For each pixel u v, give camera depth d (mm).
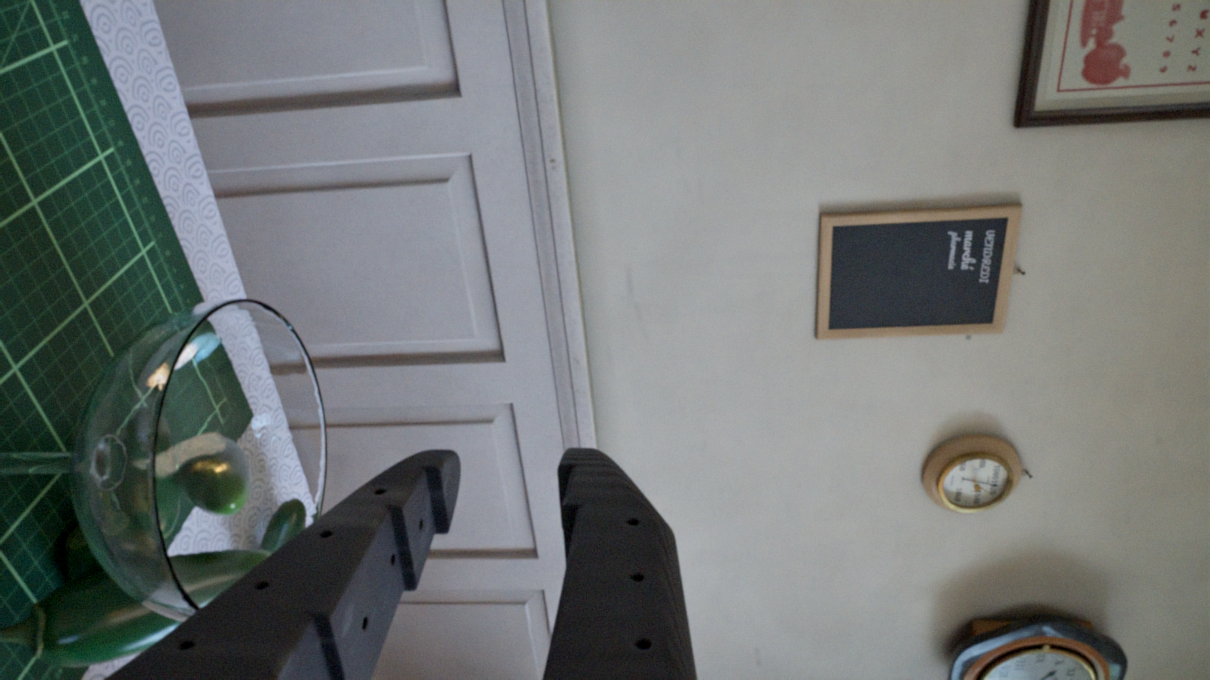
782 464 1555
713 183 1309
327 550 96
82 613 321
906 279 1350
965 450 1477
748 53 1211
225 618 86
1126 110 1184
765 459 1553
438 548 1722
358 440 1594
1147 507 1528
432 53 1238
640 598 87
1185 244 1286
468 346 1478
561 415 1515
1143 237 1287
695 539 1662
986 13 1156
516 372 1485
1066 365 1405
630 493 105
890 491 1563
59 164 365
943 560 1631
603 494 105
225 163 1343
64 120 368
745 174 1298
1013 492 1539
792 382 1469
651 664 78
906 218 1298
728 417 1516
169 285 439
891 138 1251
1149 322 1354
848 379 1456
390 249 1394
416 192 1341
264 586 92
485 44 1217
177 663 80
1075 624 1586
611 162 1308
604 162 1309
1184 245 1287
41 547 347
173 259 443
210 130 1318
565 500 104
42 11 357
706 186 1312
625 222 1354
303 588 90
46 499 351
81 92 379
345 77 1265
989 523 1578
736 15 1188
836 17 1177
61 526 358
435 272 1407
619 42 1220
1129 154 1229
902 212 1294
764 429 1521
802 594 1707
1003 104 1212
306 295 1451
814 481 1567
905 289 1358
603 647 81
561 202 1307
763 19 1187
